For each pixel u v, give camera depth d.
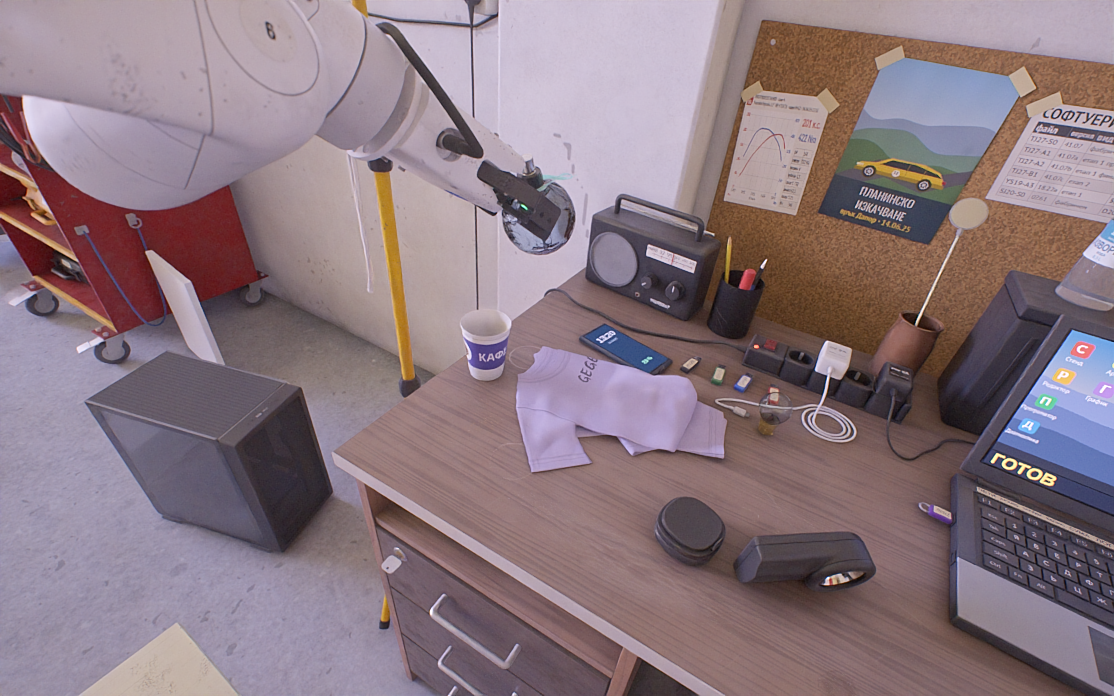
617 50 0.908
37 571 1.207
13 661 1.056
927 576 0.576
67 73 0.139
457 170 0.342
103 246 1.621
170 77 0.158
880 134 0.869
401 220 1.605
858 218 0.948
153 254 1.674
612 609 0.511
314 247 1.924
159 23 0.153
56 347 1.851
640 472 0.660
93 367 1.786
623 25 0.883
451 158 0.340
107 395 1.116
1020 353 0.700
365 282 1.868
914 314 0.846
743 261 1.100
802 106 0.906
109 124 0.190
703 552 0.544
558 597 0.523
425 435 0.676
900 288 0.972
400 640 0.977
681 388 0.748
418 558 0.720
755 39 0.904
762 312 1.136
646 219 0.987
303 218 1.867
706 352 0.900
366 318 1.983
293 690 1.062
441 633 0.832
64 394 1.670
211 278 1.951
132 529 1.315
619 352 0.857
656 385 0.757
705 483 0.655
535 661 0.689
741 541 0.590
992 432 0.657
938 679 0.486
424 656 0.948
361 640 1.153
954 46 0.772
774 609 0.527
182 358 1.238
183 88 0.161
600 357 0.857
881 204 0.919
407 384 1.077
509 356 0.835
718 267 1.136
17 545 1.253
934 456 0.738
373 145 0.323
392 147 0.320
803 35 0.857
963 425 0.787
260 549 1.300
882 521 0.633
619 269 1.006
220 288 1.995
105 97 0.148
